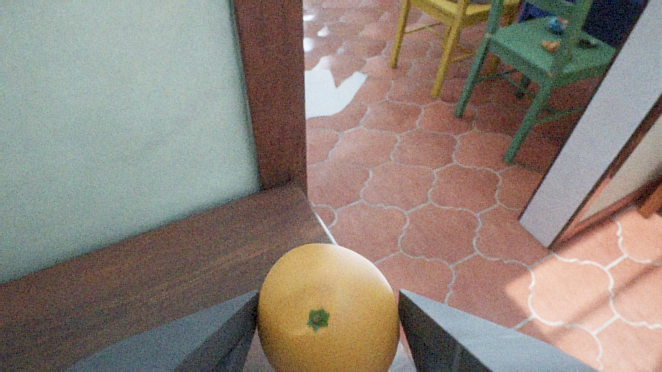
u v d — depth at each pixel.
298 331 0.112
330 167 1.752
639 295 1.328
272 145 0.431
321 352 0.109
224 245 0.414
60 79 0.299
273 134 0.421
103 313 0.360
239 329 0.117
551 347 0.082
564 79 1.521
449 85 2.228
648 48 0.949
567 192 1.302
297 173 0.482
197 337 0.092
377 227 1.524
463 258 1.431
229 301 0.123
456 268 1.401
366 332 0.112
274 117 0.406
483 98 2.143
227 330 0.106
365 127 1.953
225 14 0.328
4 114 0.296
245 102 0.396
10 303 0.364
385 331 0.116
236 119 0.405
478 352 0.082
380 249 1.454
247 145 0.435
